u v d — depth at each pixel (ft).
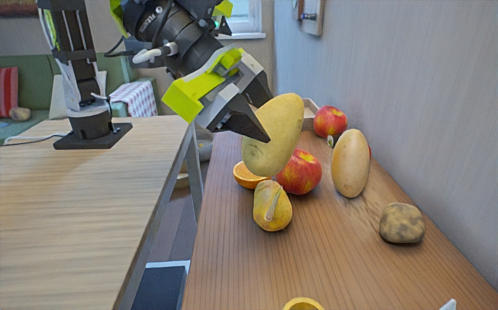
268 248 1.211
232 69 1.070
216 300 1.000
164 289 3.082
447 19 1.186
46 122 2.784
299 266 1.122
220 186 1.648
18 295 1.063
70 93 2.077
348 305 0.970
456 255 1.149
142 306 2.910
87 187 1.715
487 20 0.995
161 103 8.126
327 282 1.053
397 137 1.615
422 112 1.379
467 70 1.093
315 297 1.000
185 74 0.979
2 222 1.444
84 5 1.853
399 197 1.506
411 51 1.446
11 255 1.242
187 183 6.206
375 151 1.896
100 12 6.940
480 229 1.065
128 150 2.162
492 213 1.010
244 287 1.044
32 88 6.834
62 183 1.764
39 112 6.862
